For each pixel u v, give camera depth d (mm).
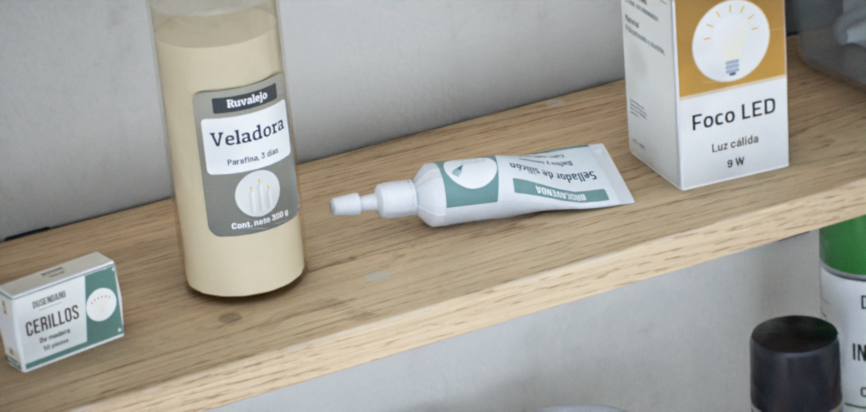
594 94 1454
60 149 1332
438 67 1421
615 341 1537
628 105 1357
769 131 1323
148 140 1354
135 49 1334
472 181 1287
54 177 1336
